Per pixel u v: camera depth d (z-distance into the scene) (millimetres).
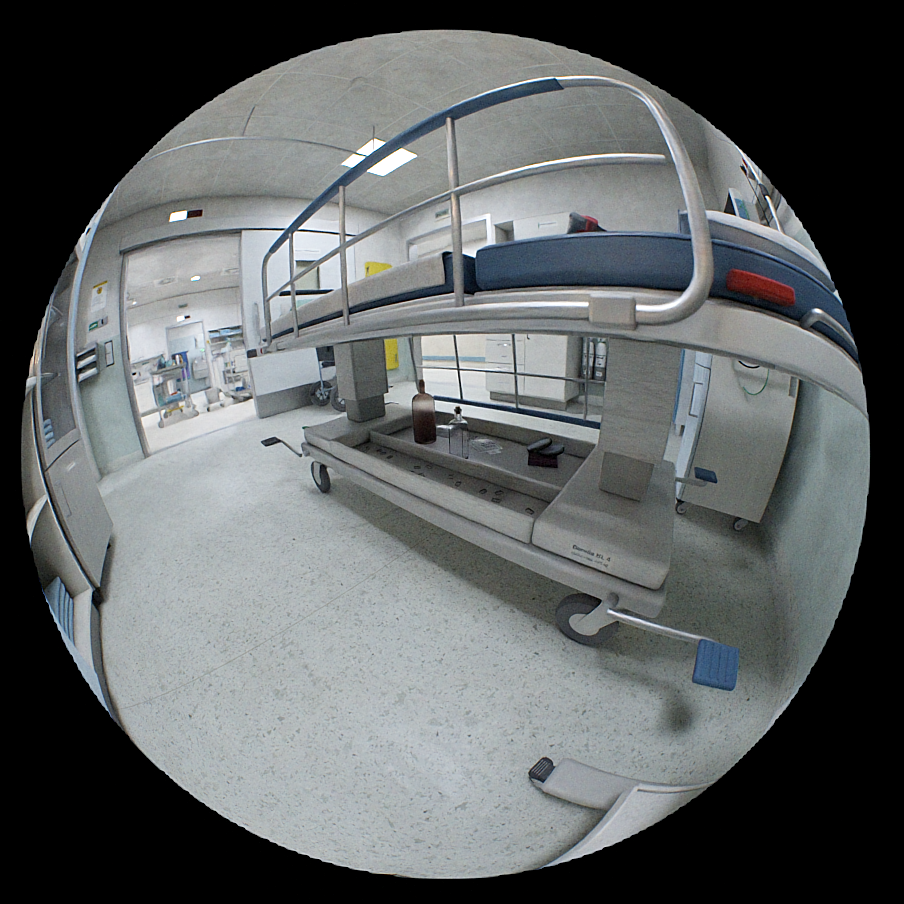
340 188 433
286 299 2694
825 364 98
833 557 187
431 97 1002
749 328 169
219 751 252
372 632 645
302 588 772
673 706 342
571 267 311
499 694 481
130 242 1041
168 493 1299
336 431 1132
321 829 152
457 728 414
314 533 1034
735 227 168
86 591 370
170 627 524
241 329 6522
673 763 204
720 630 467
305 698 452
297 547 953
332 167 1870
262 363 2711
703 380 788
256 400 2764
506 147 1718
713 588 607
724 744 156
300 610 693
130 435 1761
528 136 1486
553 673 511
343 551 943
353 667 546
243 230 2012
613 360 498
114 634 382
